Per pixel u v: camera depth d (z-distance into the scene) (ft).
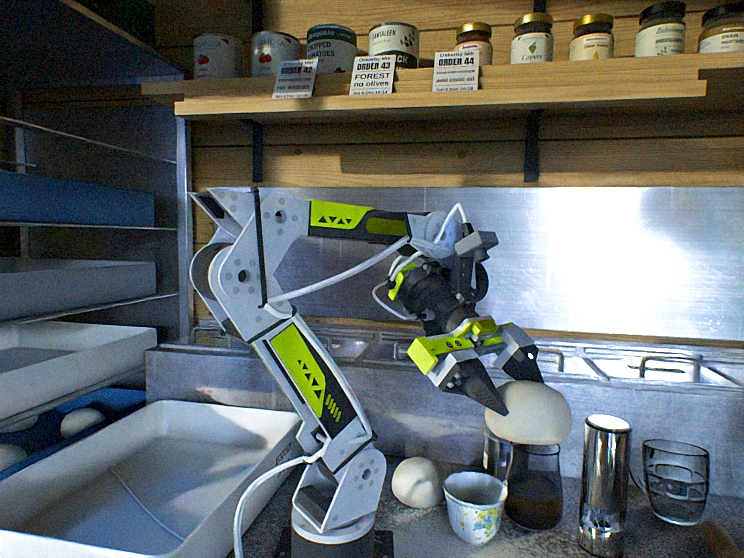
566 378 2.585
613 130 3.219
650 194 3.188
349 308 3.692
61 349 3.821
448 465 2.709
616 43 3.170
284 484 2.463
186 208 3.669
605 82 2.393
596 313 3.323
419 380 2.741
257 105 2.679
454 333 1.709
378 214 1.629
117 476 2.462
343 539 1.616
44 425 3.588
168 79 3.612
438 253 1.815
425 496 2.227
